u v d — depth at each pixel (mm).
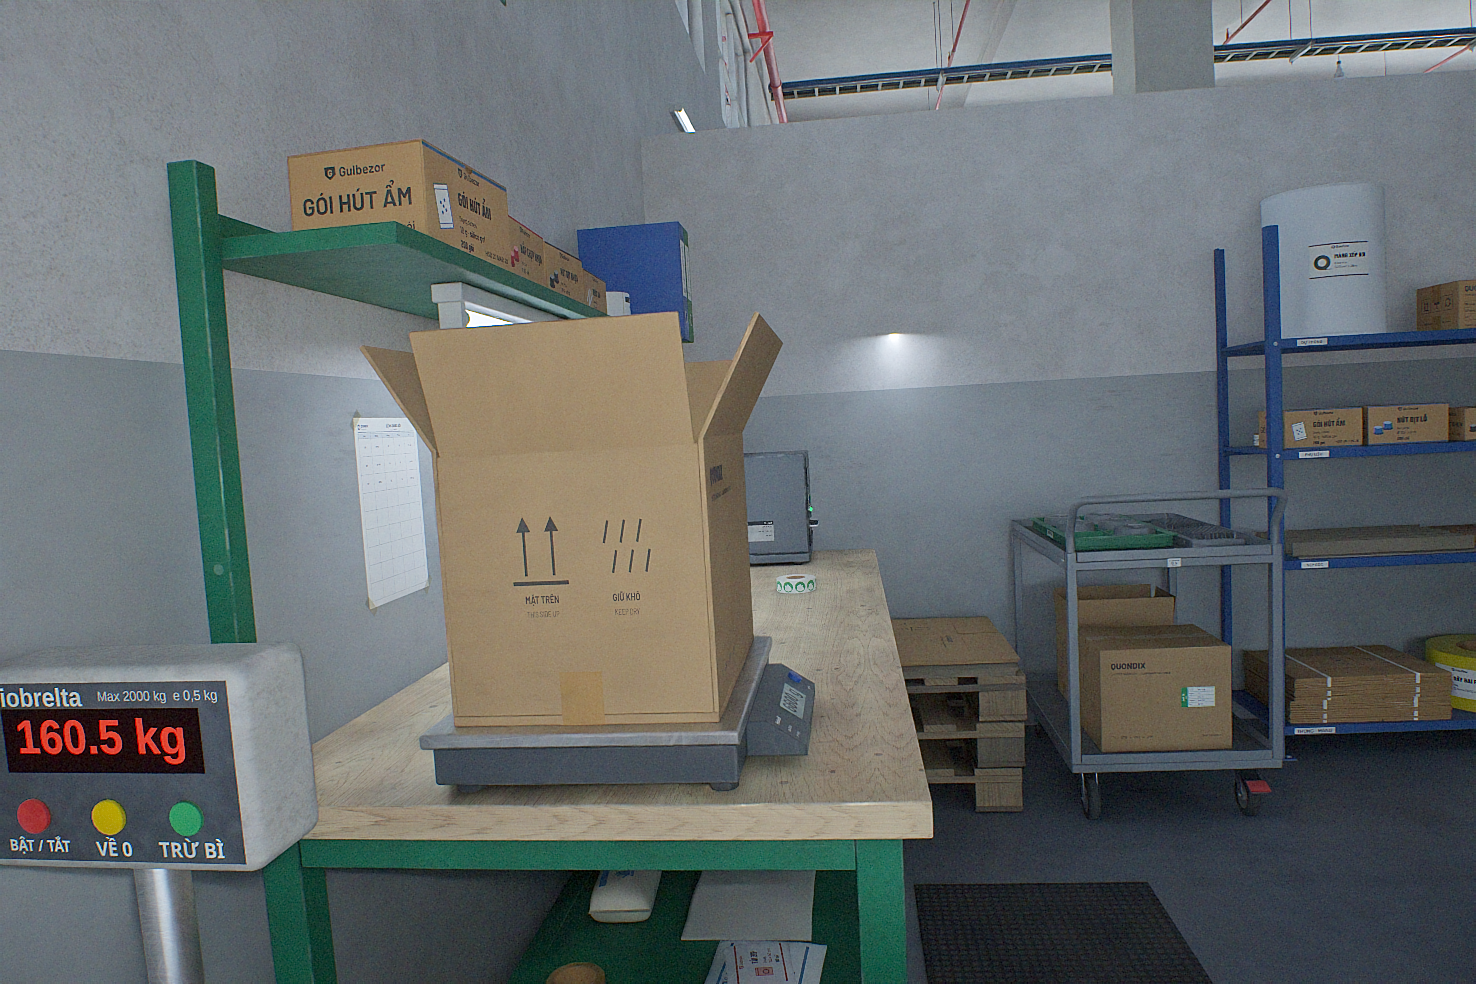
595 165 2961
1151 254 3495
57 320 879
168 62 1044
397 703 1423
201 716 677
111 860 696
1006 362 3587
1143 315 3516
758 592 2201
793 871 2167
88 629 900
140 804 689
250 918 1118
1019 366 3583
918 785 995
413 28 1686
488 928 1832
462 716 1043
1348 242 3011
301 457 1282
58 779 695
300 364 1289
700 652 1005
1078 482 3592
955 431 3629
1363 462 3468
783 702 1159
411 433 1615
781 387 3691
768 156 3625
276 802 707
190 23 1083
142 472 983
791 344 3673
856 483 3688
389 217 1169
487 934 1826
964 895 2387
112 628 931
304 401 1295
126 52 979
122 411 959
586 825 995
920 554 3682
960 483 3643
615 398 972
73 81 906
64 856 700
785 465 2557
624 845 1024
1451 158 3346
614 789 1033
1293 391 3476
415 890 1542
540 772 1017
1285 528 3519
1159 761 2699
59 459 876
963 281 3581
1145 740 2786
